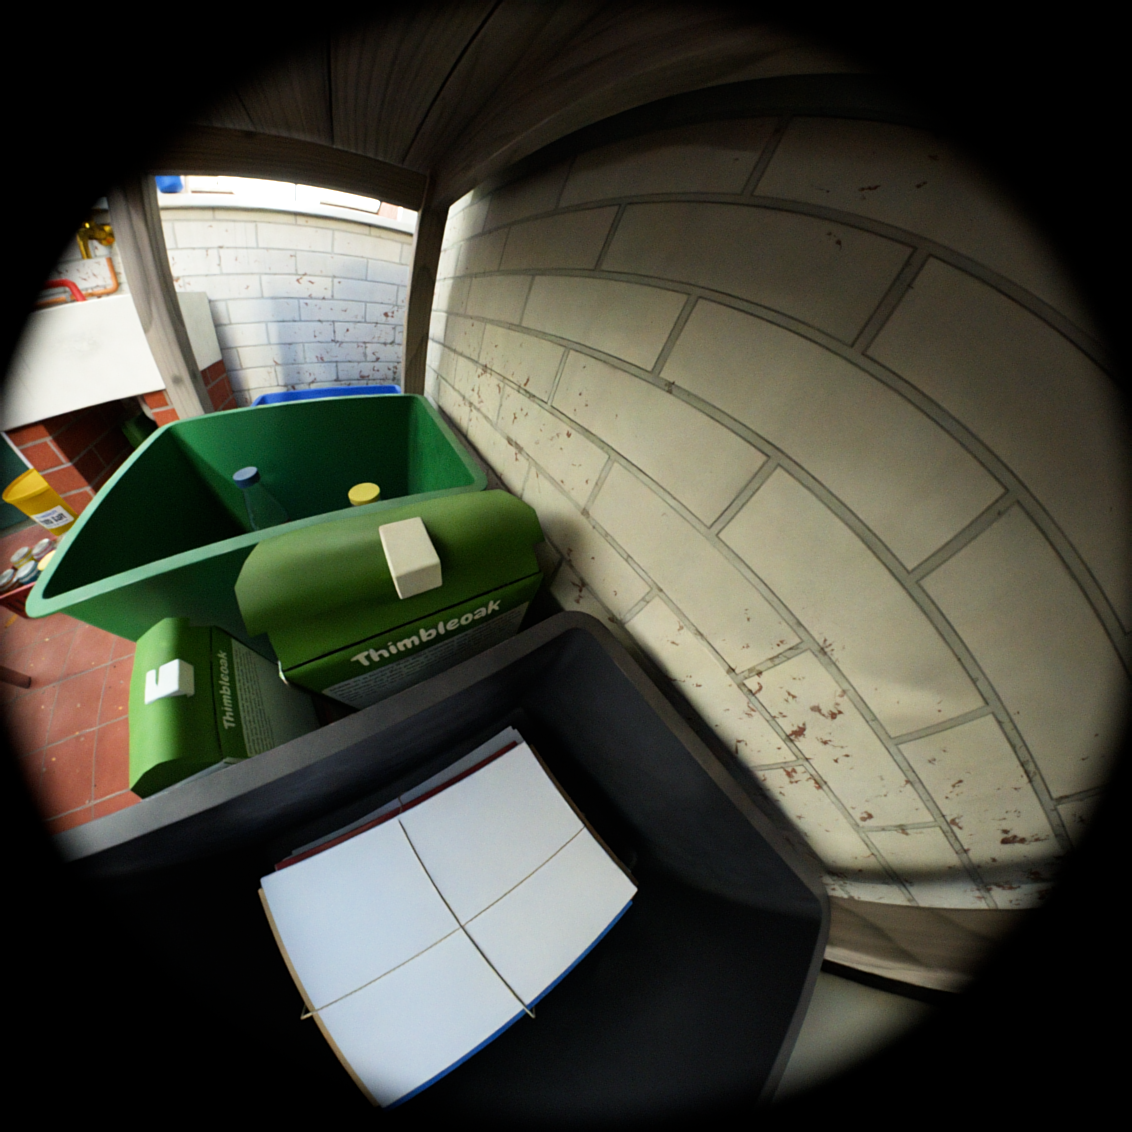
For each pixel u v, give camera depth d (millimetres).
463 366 387
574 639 226
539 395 265
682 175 75
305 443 352
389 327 637
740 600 167
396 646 147
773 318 94
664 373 159
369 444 454
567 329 205
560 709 292
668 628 226
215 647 118
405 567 117
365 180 124
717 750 210
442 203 186
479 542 157
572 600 331
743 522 153
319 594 96
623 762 226
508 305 253
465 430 443
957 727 53
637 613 252
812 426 103
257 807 67
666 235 108
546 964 91
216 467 242
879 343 61
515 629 282
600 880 165
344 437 405
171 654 76
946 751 56
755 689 169
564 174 122
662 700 188
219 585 138
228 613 160
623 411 196
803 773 139
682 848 186
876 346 62
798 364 96
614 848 259
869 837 86
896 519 81
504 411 327
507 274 234
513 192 169
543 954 99
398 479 561
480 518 160
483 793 208
